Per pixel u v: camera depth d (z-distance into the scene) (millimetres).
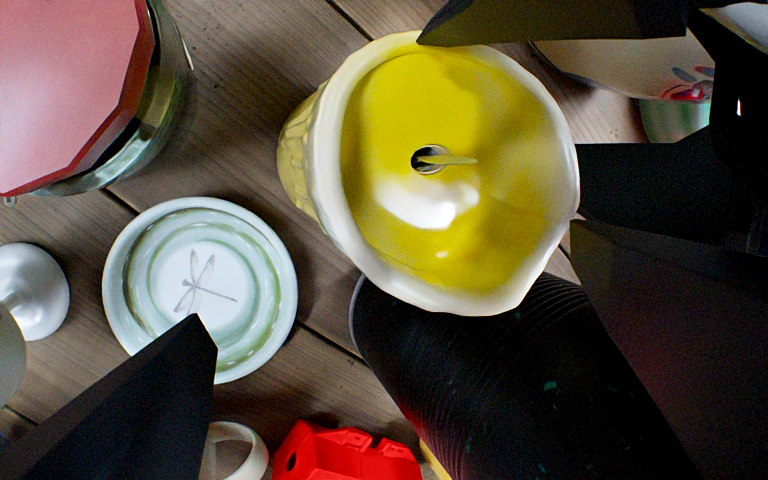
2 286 139
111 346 179
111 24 68
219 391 207
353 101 103
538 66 246
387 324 181
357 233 91
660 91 176
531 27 60
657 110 279
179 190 179
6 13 57
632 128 297
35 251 148
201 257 182
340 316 227
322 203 90
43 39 62
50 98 66
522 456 94
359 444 220
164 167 174
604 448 77
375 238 113
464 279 112
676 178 104
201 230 179
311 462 193
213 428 182
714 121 63
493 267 115
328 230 97
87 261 167
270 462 229
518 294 103
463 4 75
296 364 223
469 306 100
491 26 69
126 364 55
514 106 120
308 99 153
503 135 126
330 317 224
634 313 53
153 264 173
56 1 61
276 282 194
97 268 170
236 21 172
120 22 69
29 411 163
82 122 70
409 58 109
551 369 103
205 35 168
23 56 61
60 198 156
